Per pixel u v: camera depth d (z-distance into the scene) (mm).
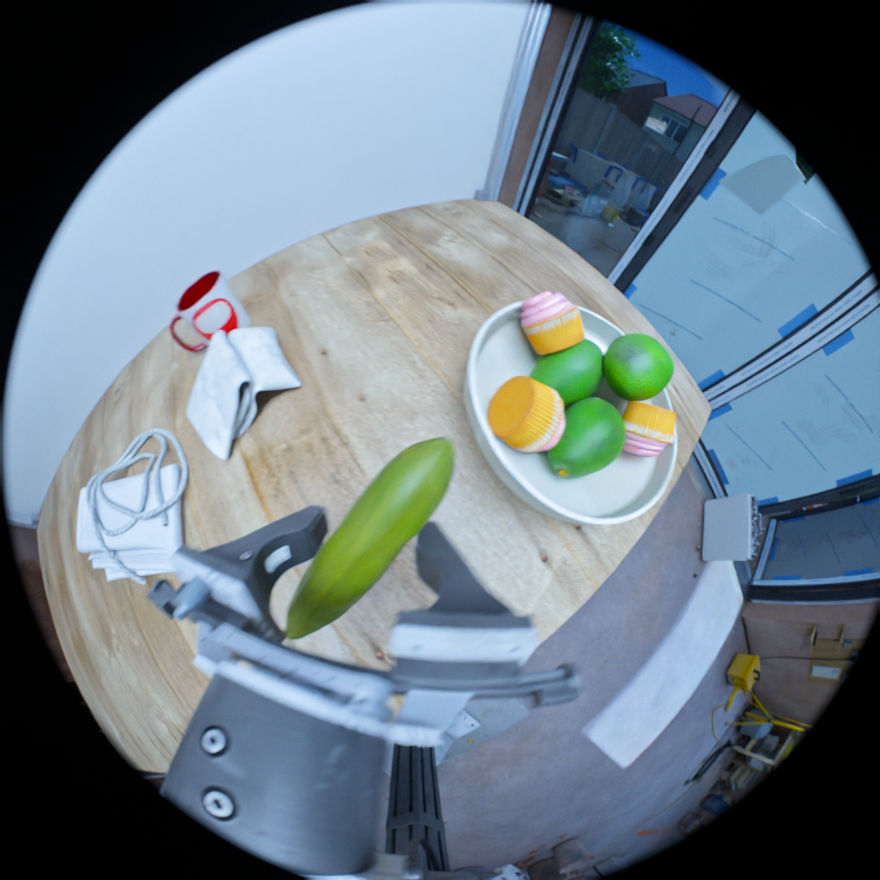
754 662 654
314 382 276
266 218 271
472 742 388
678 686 822
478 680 57
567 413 226
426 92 172
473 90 184
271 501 231
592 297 395
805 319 342
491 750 689
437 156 329
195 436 234
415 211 424
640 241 898
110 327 159
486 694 57
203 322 212
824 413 388
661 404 238
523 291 367
